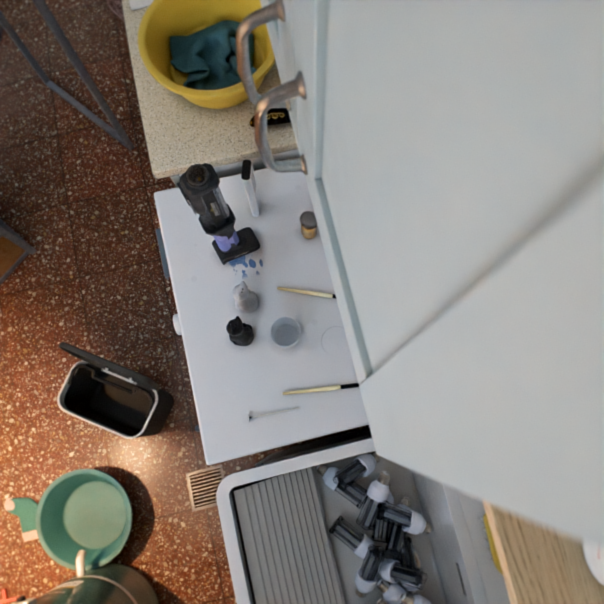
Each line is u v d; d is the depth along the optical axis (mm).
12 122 2144
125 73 2188
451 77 158
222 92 1066
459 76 152
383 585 1189
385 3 200
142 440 1892
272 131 1168
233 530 1002
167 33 1164
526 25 111
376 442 500
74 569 1697
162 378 1936
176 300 1123
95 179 2092
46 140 2126
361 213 347
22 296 1996
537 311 121
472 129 152
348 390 1084
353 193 359
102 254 2030
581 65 97
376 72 236
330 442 1437
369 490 1196
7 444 1887
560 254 106
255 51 1203
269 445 1062
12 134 2132
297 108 503
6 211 2065
